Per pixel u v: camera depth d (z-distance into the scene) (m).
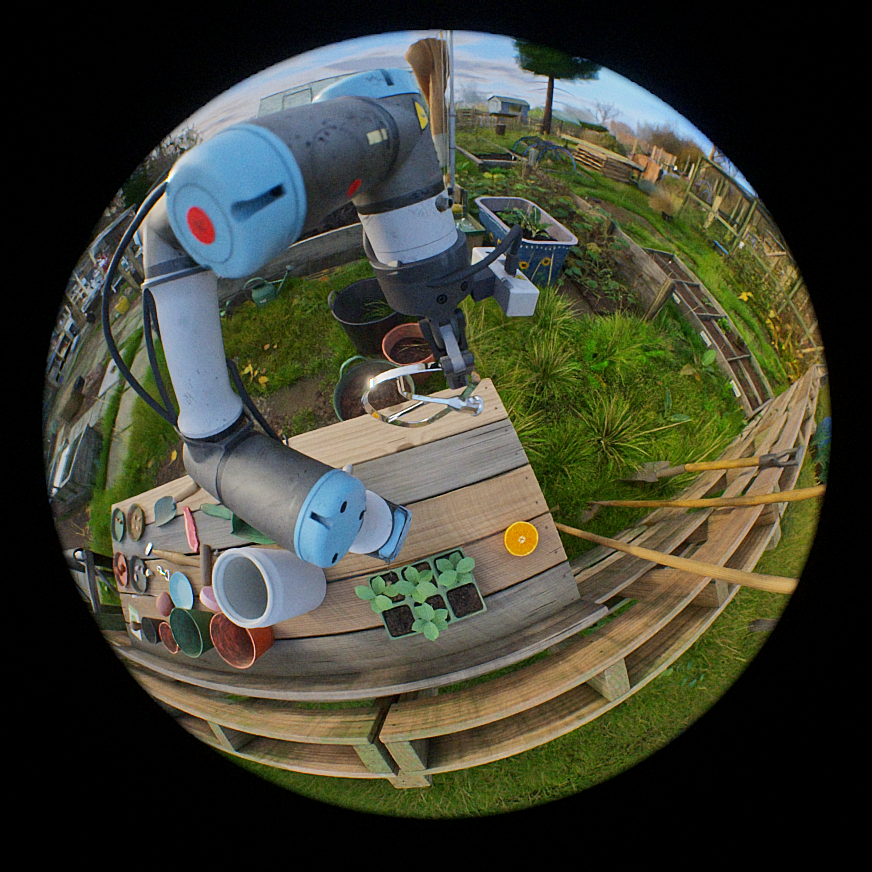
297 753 0.226
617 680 0.262
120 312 2.588
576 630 0.364
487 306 1.796
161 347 1.951
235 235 0.059
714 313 1.902
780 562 0.829
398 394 1.346
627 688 0.249
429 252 0.165
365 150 0.075
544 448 1.459
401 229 0.147
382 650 0.449
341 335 1.798
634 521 1.228
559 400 1.581
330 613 0.479
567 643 0.437
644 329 1.683
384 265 0.177
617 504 1.041
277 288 2.113
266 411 1.603
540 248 1.555
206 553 0.497
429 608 0.372
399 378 0.300
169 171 3.011
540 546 0.536
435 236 0.157
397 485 0.601
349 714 0.317
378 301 1.781
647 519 1.134
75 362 2.473
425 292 0.186
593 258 2.009
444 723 0.262
